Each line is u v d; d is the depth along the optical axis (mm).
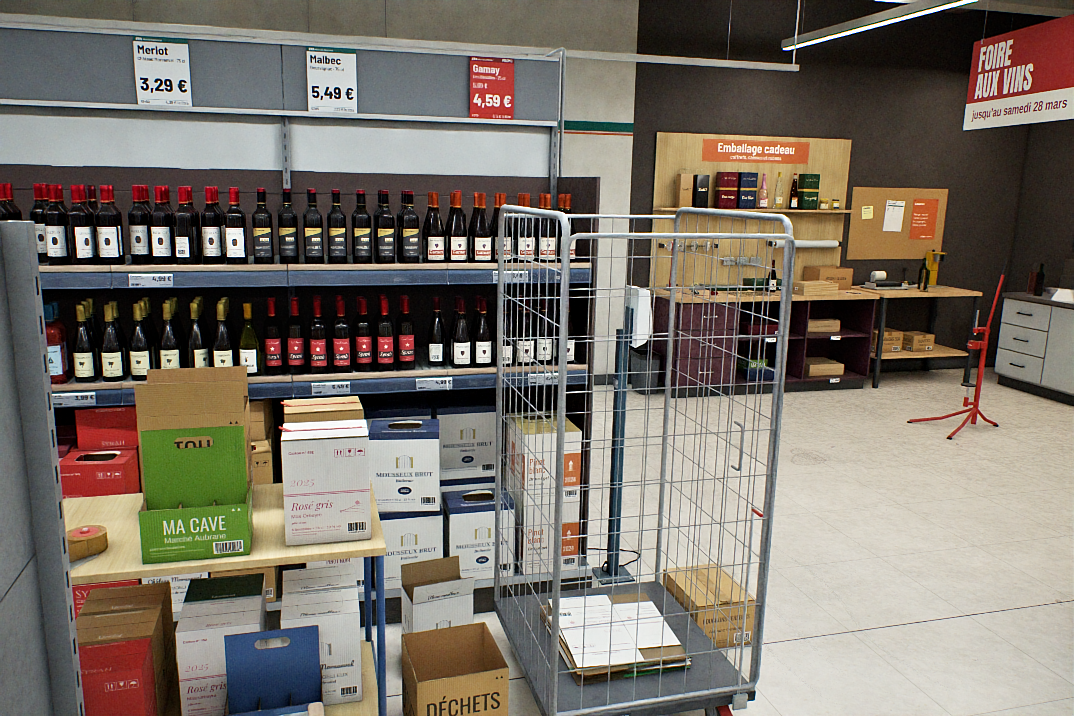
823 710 2996
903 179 8177
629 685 2787
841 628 3557
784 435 6312
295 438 2299
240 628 2515
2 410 995
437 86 3794
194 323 3280
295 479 2316
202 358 3299
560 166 4084
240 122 3659
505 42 6913
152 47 3451
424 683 2610
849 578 4016
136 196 3217
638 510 4800
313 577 2820
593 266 3586
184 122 3601
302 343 3396
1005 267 6320
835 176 7951
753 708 2999
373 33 6630
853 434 6374
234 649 2409
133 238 3229
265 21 6409
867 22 6044
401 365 3524
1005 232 8627
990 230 8572
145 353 3238
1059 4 6015
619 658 2858
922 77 8001
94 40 3402
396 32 6673
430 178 3920
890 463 5716
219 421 2492
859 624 3593
